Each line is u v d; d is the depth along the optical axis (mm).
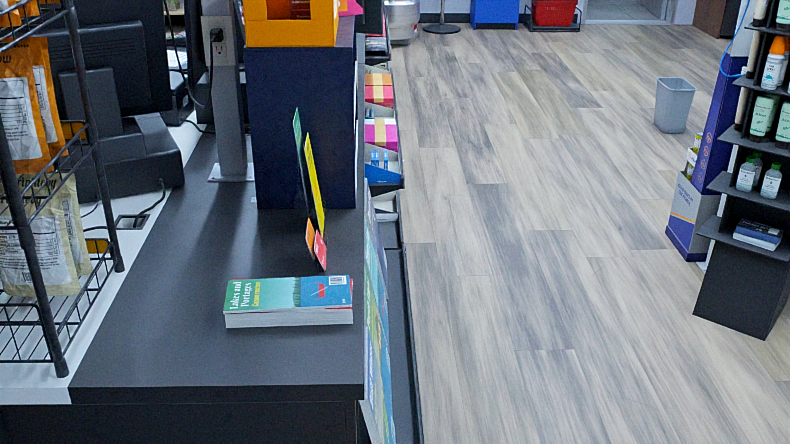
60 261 1289
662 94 4783
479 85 5696
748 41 2889
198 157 1978
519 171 4251
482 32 7228
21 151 1184
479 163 4349
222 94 1758
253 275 1454
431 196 3949
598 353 2765
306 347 1252
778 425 2422
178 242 1568
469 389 2582
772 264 2789
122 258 1455
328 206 1709
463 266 3315
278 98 1580
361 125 2201
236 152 1831
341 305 1296
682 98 4681
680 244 3420
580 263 3346
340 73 1560
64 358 1168
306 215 1683
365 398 1258
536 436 2380
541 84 5736
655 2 7980
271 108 1591
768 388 2587
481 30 7302
